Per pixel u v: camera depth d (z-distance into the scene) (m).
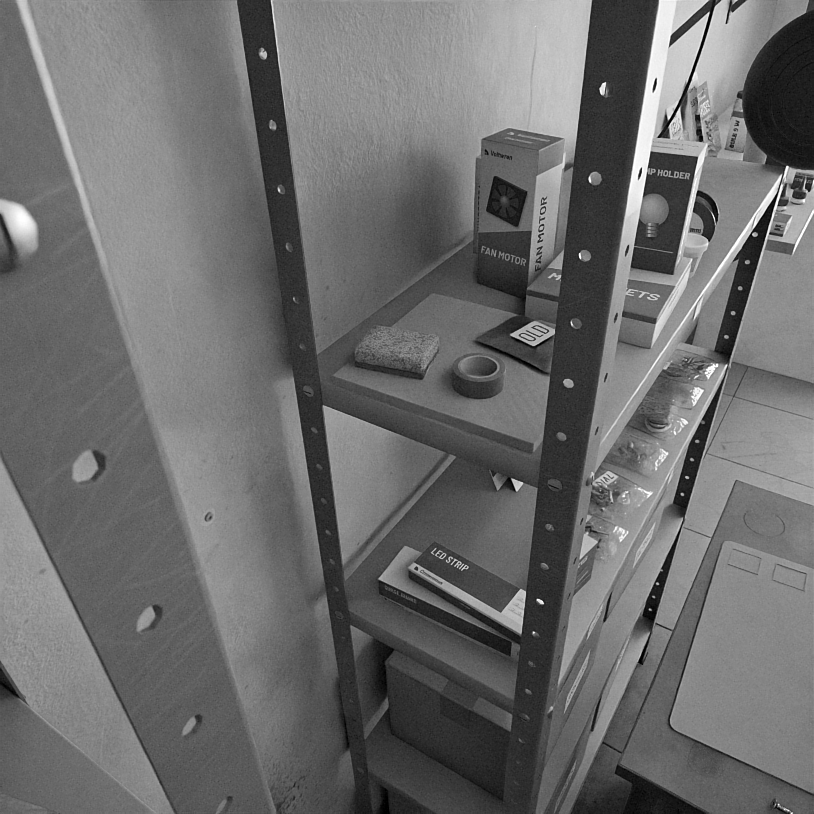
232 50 0.542
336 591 0.878
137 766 0.718
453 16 0.776
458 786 1.104
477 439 0.604
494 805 1.079
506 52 0.900
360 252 0.767
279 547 0.813
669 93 1.572
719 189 1.048
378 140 0.732
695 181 0.706
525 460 0.585
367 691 1.173
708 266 0.847
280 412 0.735
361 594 0.910
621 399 0.640
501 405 0.621
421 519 1.013
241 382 0.670
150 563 0.176
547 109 1.057
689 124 1.811
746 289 1.249
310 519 0.852
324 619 0.963
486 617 0.816
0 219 0.116
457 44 0.800
